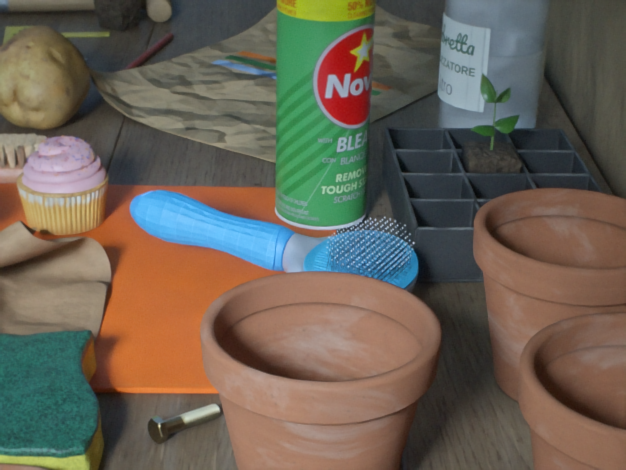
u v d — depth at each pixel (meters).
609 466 0.508
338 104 0.840
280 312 0.614
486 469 0.645
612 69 1.020
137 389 0.694
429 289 0.819
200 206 0.792
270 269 0.780
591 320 0.583
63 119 1.029
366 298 0.612
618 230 0.712
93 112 1.087
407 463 0.647
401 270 0.766
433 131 0.970
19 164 0.938
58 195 0.842
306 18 0.812
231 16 1.369
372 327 0.610
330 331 0.619
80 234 0.864
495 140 0.978
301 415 0.530
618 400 0.596
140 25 1.326
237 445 0.574
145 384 0.698
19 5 1.336
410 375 0.538
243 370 0.531
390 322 0.607
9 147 0.928
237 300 0.594
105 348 0.730
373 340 0.612
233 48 1.261
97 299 0.770
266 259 0.773
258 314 0.608
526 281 0.640
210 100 1.122
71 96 1.020
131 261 0.830
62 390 0.644
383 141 1.052
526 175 0.894
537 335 0.566
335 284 0.613
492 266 0.654
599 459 0.508
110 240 0.857
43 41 1.020
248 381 0.531
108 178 0.961
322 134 0.848
